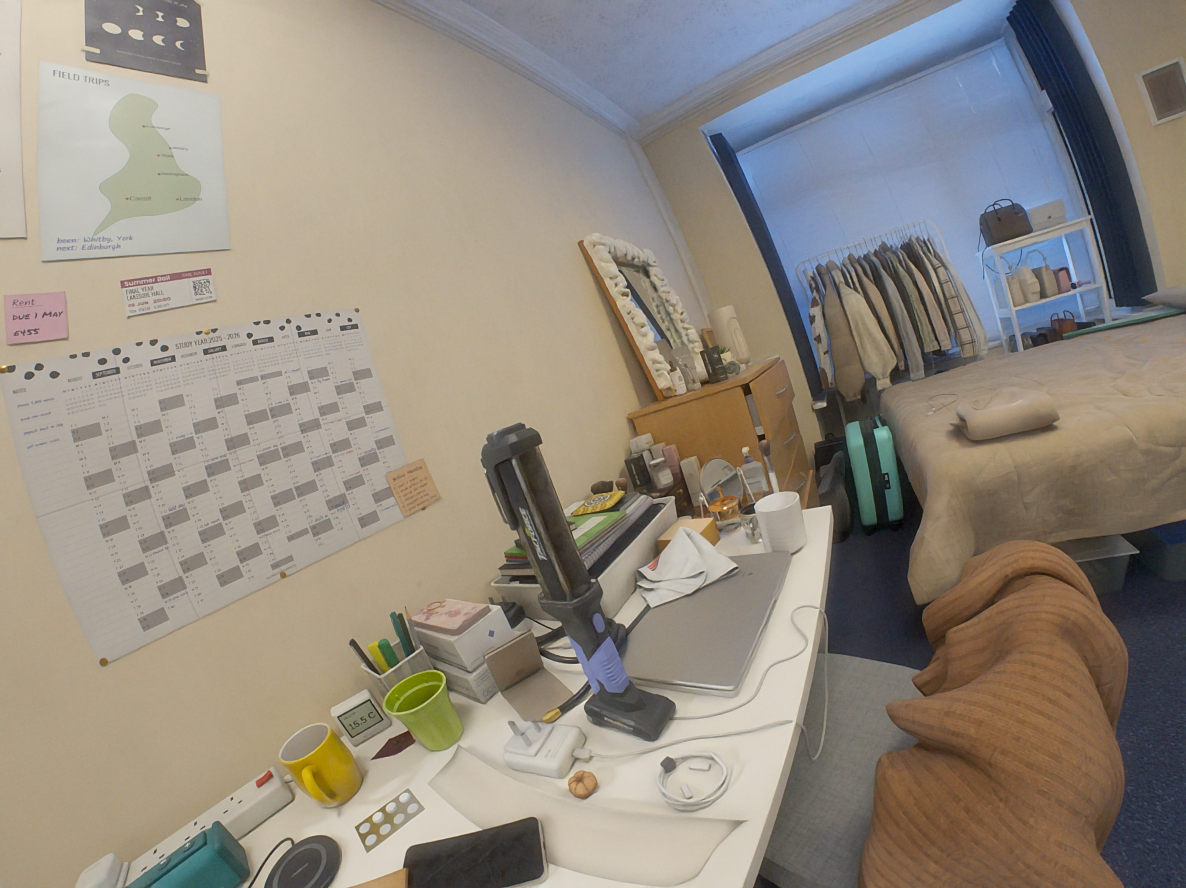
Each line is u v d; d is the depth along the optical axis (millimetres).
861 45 1357
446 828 289
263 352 536
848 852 296
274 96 550
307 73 611
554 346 1148
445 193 924
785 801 406
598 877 212
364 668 500
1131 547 588
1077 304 1444
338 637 546
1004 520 759
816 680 609
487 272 995
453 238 922
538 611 711
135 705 287
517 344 1031
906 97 1648
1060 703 143
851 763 414
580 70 1567
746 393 1820
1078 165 1090
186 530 402
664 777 299
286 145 578
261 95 526
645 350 1376
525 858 237
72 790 202
